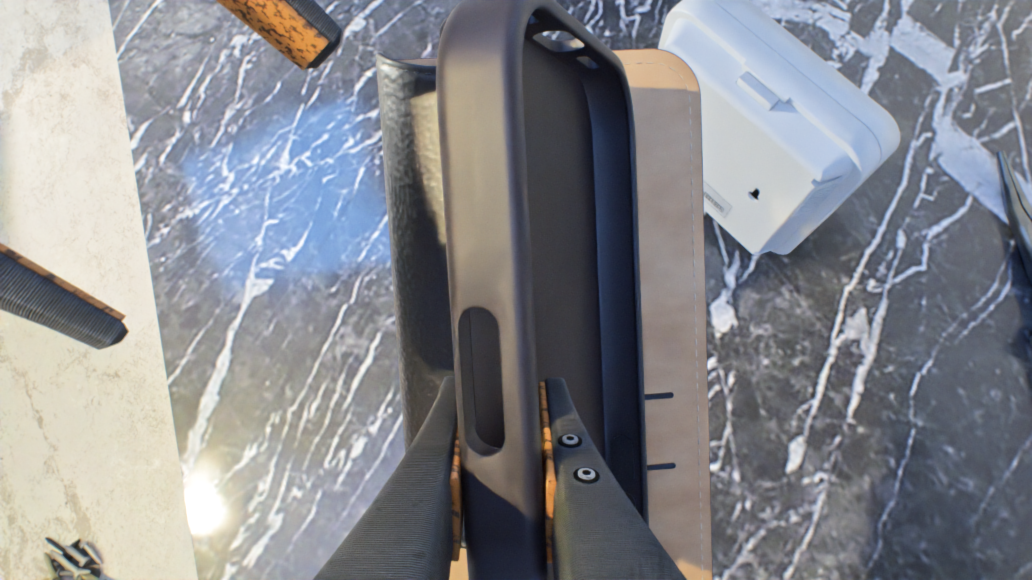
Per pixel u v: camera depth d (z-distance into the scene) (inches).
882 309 17.09
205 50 20.32
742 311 17.26
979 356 16.64
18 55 20.67
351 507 16.45
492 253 3.61
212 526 16.50
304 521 16.41
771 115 13.15
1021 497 15.71
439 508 3.44
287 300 18.00
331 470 16.71
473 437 3.85
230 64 20.14
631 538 3.21
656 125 6.39
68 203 19.18
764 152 13.70
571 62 5.51
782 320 17.15
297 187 18.90
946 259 17.35
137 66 20.30
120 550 16.49
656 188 6.45
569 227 5.61
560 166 5.41
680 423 6.70
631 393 6.42
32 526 16.76
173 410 17.34
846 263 17.47
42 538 16.66
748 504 15.98
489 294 3.64
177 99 19.90
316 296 17.99
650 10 19.88
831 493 15.95
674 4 19.89
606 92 6.02
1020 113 18.36
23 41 20.81
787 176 13.65
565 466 3.78
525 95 4.71
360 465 16.71
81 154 19.60
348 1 20.54
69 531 16.68
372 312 17.78
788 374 16.77
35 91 20.28
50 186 19.36
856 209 17.85
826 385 16.64
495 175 3.55
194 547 16.38
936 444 16.13
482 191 3.58
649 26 19.73
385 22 20.26
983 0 19.38
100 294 18.36
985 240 17.44
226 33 20.45
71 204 19.17
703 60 13.58
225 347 17.73
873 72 18.94
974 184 17.87
